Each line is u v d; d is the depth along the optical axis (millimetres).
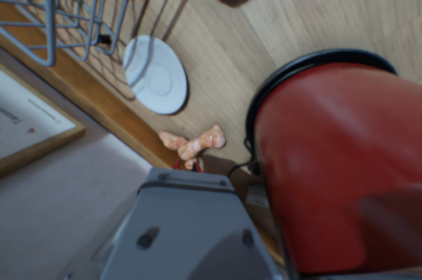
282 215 82
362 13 134
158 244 57
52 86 241
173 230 64
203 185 106
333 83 104
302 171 77
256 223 433
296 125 100
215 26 171
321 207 60
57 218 182
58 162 208
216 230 71
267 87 180
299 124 98
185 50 196
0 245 146
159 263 51
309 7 141
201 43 186
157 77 227
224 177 128
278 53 170
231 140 272
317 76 123
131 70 224
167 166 296
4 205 159
